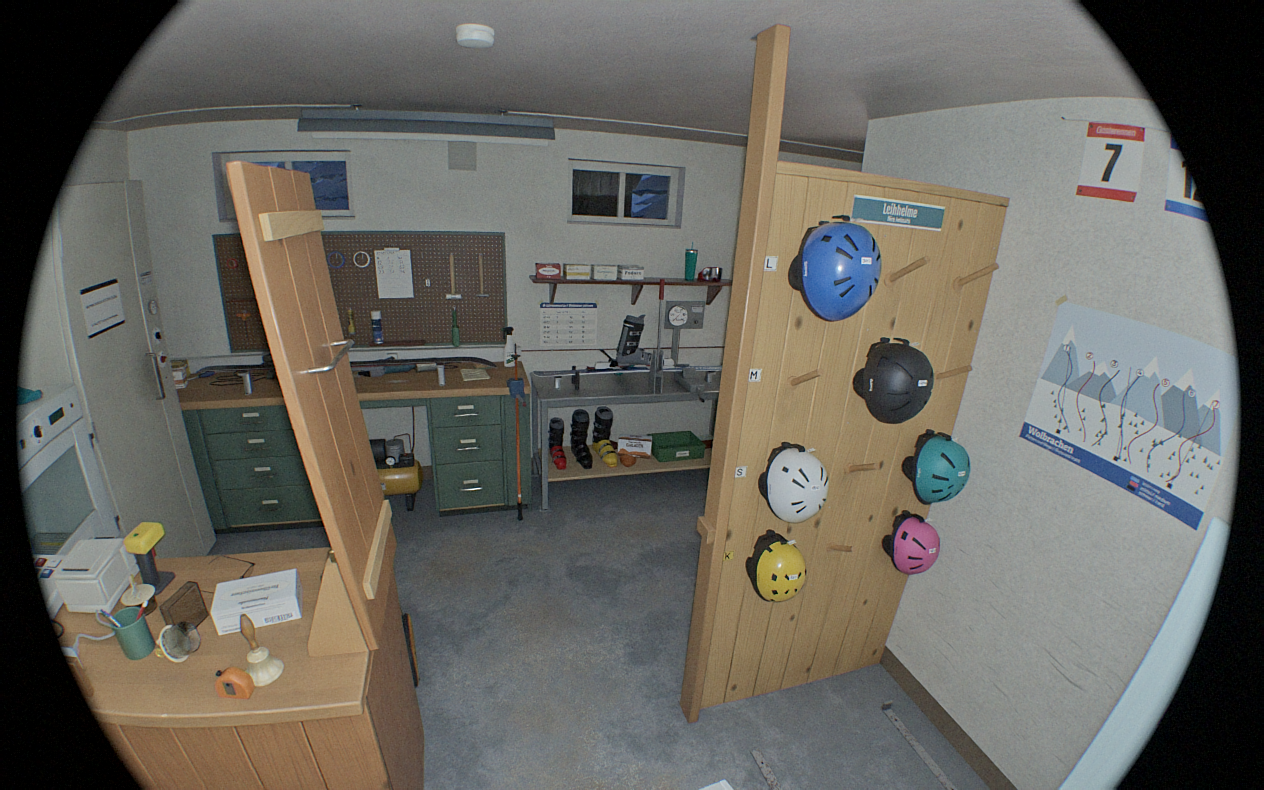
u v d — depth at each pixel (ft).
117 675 3.102
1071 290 4.808
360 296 10.503
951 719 6.417
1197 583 1.680
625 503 11.889
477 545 10.138
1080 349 4.767
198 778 3.301
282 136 9.129
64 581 3.399
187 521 8.302
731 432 5.210
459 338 11.177
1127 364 4.320
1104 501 4.590
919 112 6.425
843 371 5.543
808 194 4.713
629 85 6.486
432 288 10.846
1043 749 5.089
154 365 7.547
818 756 6.299
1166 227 3.805
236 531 9.847
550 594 8.964
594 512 11.469
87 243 5.713
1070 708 4.828
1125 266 4.252
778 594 5.624
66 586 3.412
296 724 3.349
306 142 9.292
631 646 7.970
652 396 11.137
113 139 7.707
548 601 8.800
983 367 5.909
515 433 10.554
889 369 5.033
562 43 4.833
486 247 10.850
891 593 7.192
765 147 4.273
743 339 4.868
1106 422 4.546
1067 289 4.848
